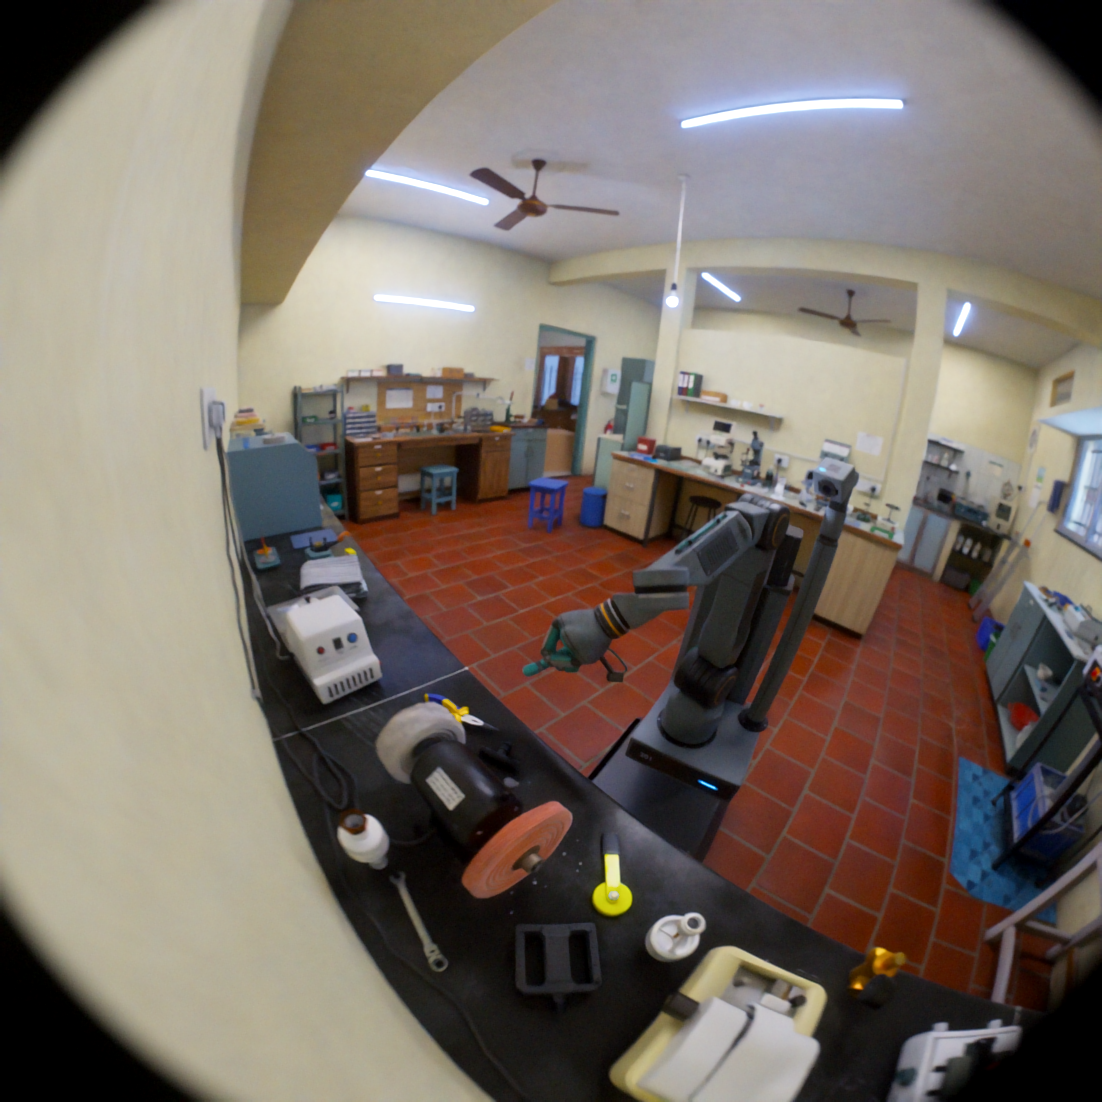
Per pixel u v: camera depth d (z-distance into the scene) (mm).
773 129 1191
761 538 709
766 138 1290
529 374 4881
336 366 3224
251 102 277
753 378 3115
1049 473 2066
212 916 66
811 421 2840
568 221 3041
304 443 3266
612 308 5437
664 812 1004
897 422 2327
